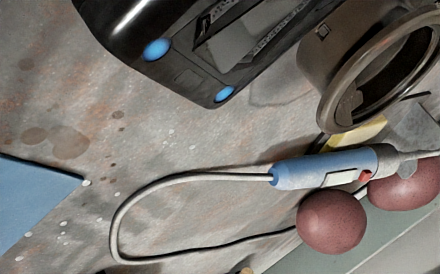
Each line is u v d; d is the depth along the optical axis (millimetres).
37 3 153
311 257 611
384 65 279
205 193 337
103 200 270
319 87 254
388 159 380
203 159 296
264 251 552
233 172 317
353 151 370
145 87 213
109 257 334
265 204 425
